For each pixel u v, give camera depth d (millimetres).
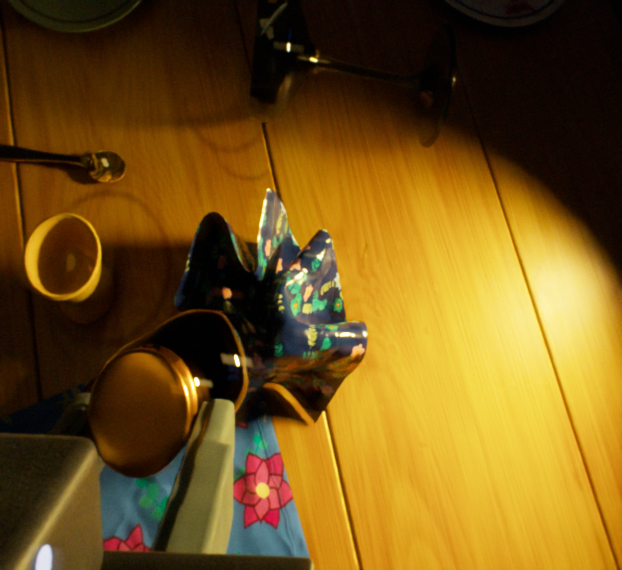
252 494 381
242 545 371
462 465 411
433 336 435
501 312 450
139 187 427
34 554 71
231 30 479
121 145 433
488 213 473
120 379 161
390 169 468
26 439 90
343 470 396
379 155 470
